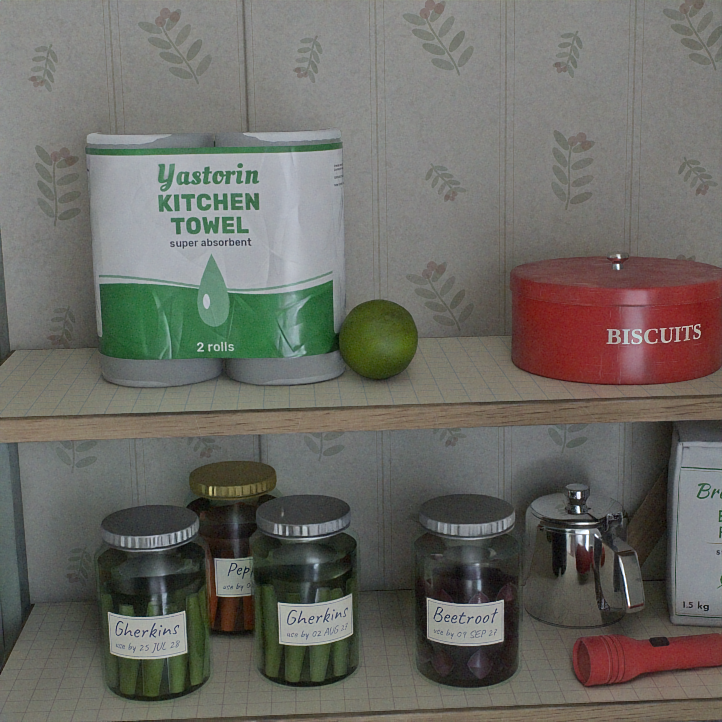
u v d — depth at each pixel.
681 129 1.364
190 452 1.411
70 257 1.359
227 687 1.217
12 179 1.339
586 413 1.107
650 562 1.467
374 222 1.368
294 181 1.136
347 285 1.381
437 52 1.334
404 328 1.158
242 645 1.305
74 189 1.344
